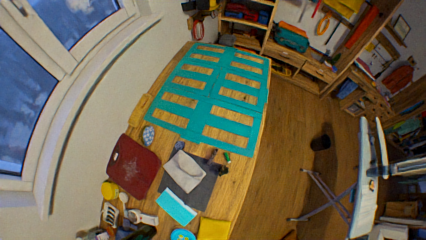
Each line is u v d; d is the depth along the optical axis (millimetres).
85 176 303
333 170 1253
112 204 392
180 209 422
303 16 1070
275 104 1662
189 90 655
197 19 810
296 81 1743
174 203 432
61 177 181
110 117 437
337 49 1164
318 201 1094
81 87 230
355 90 1283
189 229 389
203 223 395
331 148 1393
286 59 1455
